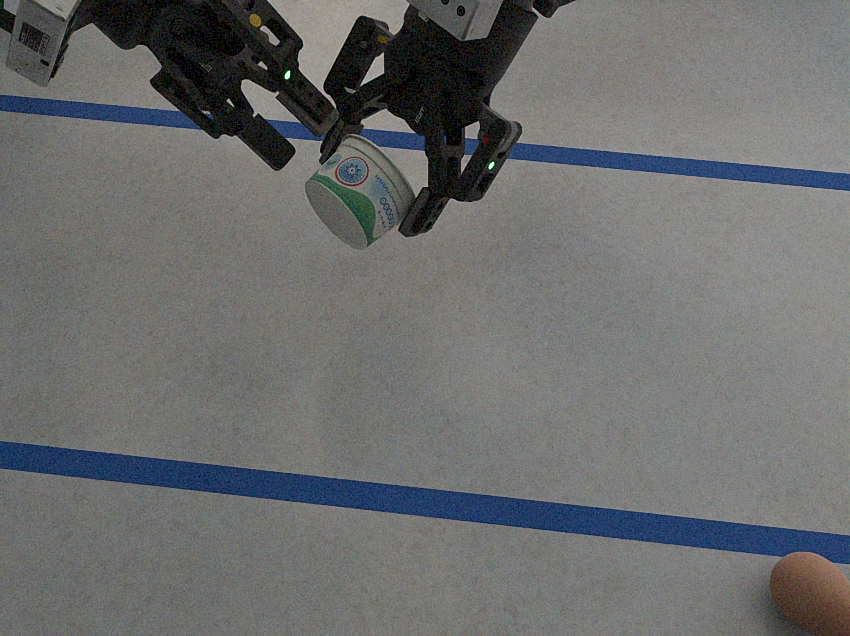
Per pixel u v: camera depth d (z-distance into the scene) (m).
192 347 0.588
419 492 0.534
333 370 0.580
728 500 0.534
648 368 0.584
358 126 0.568
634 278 0.623
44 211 0.650
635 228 0.648
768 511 0.530
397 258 0.630
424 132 0.525
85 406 0.563
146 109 0.708
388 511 0.527
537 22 0.773
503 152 0.515
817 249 0.639
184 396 0.568
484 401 0.569
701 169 0.680
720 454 0.550
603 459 0.548
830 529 0.525
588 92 0.726
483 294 0.614
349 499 0.531
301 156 0.683
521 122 0.706
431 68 0.514
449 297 0.613
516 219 0.651
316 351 0.587
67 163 0.676
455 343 0.592
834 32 0.770
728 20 0.777
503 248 0.636
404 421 0.560
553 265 0.629
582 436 0.556
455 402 0.568
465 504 0.530
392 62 0.528
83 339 0.590
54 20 0.423
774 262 0.633
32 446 0.547
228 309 0.605
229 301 0.608
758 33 0.768
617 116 0.711
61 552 0.512
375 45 0.540
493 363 0.584
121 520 0.522
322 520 0.524
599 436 0.556
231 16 0.453
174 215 0.649
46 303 0.606
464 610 0.496
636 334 0.598
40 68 0.474
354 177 0.523
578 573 0.509
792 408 0.569
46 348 0.586
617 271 0.627
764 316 0.607
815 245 0.641
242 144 0.689
